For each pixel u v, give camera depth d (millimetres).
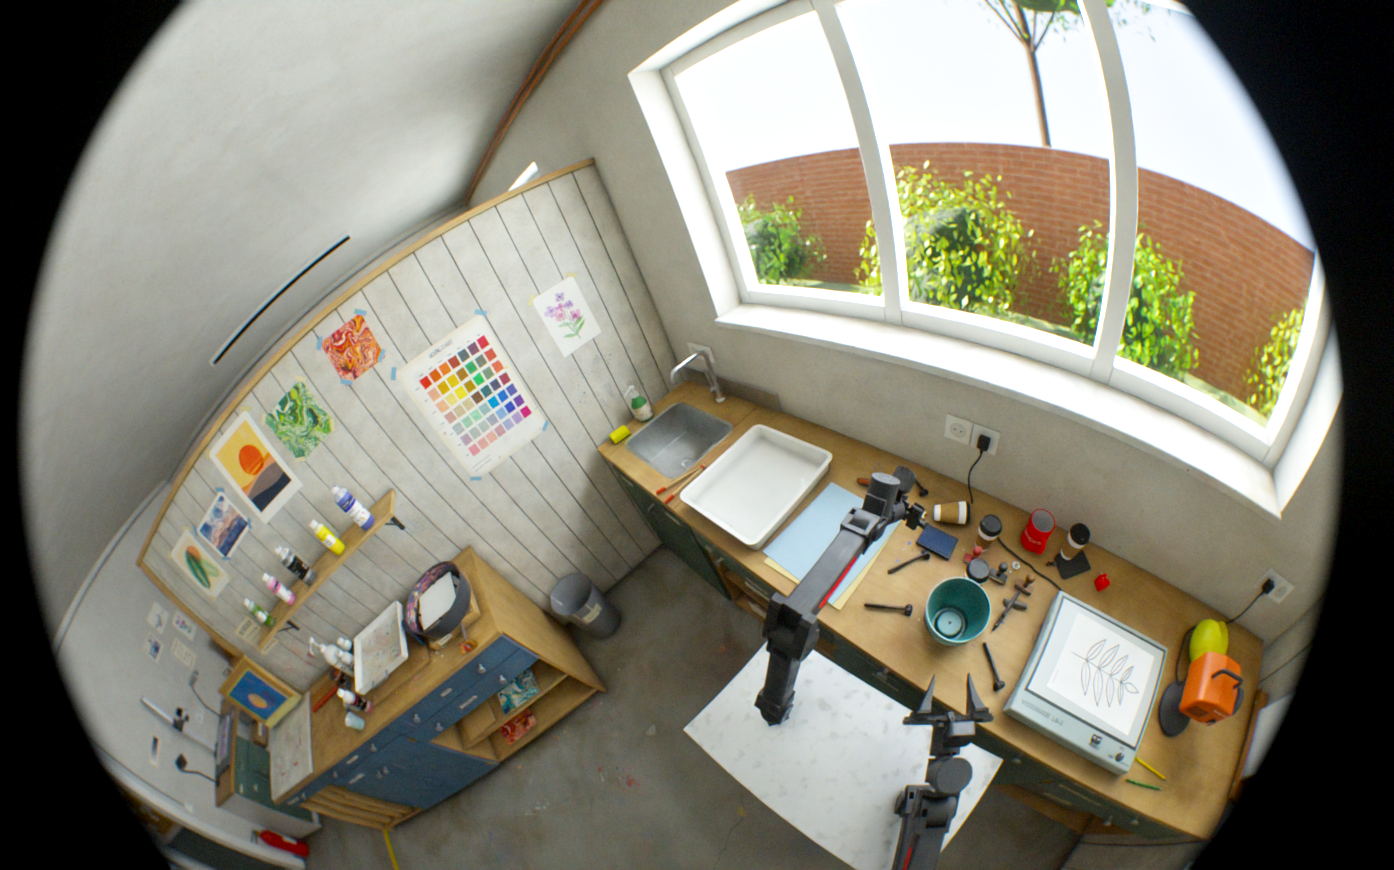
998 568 696
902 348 922
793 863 820
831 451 1278
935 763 366
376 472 1222
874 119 642
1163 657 261
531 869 944
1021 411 692
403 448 1275
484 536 1619
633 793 1248
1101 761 232
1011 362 723
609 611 1941
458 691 1129
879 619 799
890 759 566
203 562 676
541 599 1937
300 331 867
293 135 487
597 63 900
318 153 694
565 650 1702
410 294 1114
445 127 1269
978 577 666
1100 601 505
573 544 1957
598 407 1789
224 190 385
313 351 931
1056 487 683
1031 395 629
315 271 1887
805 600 559
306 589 957
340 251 1967
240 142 299
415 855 929
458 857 967
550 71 1060
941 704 592
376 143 962
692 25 609
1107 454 511
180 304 532
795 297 1274
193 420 1581
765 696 683
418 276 1109
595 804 1227
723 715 796
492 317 1348
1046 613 584
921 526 699
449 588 1247
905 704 827
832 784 573
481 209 1148
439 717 1098
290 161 590
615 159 1241
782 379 1415
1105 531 572
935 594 722
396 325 1119
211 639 1362
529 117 1403
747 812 1065
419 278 1114
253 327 1621
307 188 846
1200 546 273
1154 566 427
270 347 2317
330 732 871
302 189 818
